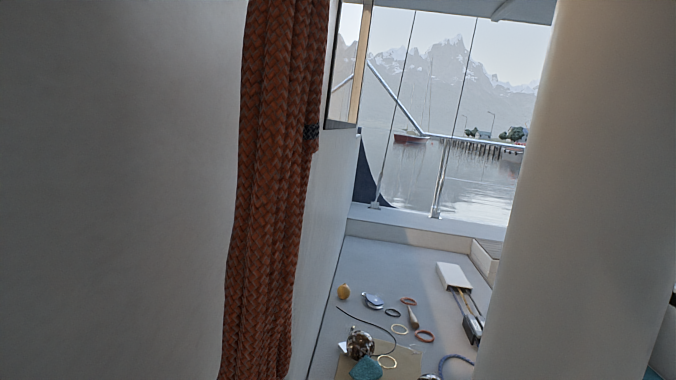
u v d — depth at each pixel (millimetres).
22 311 98
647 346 547
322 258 1038
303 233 601
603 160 499
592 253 517
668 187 487
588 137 506
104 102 118
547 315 553
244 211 131
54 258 107
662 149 477
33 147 95
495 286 640
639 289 516
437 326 1467
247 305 134
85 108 110
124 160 132
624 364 540
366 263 2045
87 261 120
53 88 98
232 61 215
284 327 194
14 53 86
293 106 130
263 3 121
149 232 155
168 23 146
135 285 150
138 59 131
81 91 108
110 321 137
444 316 1557
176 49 155
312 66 136
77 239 115
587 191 512
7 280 92
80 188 113
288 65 123
